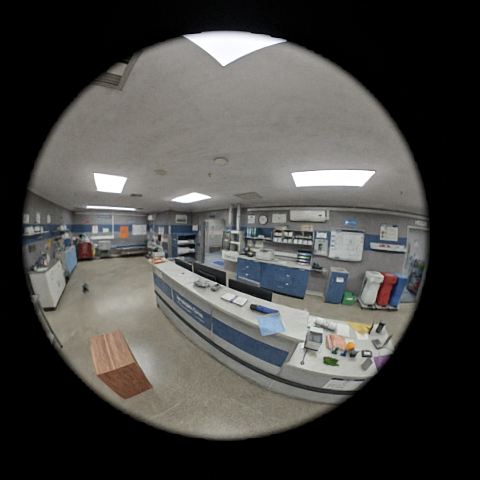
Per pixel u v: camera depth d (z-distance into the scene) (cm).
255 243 391.2
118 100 31.9
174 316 164.6
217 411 43.9
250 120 69.0
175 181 205.5
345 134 52.0
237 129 80.8
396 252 125.0
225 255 421.6
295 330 59.9
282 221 333.9
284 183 192.4
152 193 275.1
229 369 100.3
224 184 225.0
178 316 150.6
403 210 104.4
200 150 113.7
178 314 152.4
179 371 90.4
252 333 80.0
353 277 207.7
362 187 124.7
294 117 57.0
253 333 79.5
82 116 25.5
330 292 218.4
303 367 50.1
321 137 67.8
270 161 128.5
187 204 443.2
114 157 96.8
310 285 282.7
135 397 36.5
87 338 76.9
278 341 66.3
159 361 97.9
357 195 162.0
